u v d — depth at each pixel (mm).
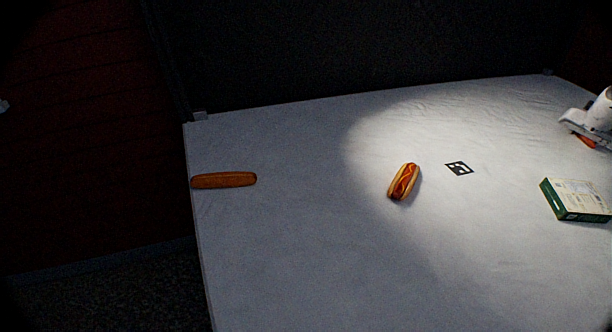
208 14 721
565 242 556
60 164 922
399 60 1044
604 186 695
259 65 881
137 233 1314
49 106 776
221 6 719
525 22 1083
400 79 1114
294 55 895
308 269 513
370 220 603
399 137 852
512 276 500
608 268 501
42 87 726
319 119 927
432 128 895
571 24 1144
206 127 880
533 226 592
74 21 640
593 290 466
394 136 855
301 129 878
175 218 1336
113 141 936
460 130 890
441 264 522
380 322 440
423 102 1036
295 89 990
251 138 836
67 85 753
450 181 702
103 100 830
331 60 950
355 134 861
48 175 928
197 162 746
